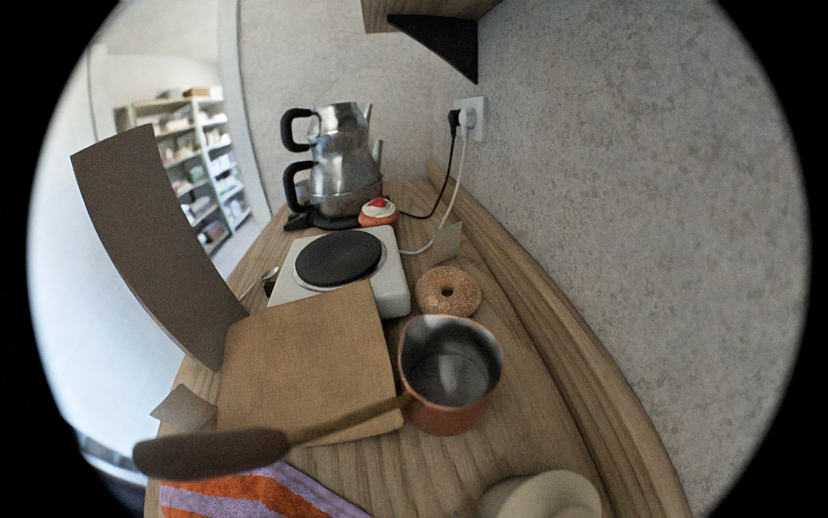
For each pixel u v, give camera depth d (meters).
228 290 0.220
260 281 0.315
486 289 0.296
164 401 0.086
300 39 0.412
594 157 0.140
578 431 0.131
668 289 0.088
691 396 0.054
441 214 0.491
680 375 0.067
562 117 0.162
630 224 0.118
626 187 0.116
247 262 0.360
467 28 0.241
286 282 0.238
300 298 0.217
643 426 0.078
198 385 0.154
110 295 0.370
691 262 0.070
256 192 0.658
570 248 0.190
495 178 0.326
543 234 0.232
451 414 0.128
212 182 1.849
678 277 0.080
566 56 0.125
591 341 0.151
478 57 0.275
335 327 0.202
